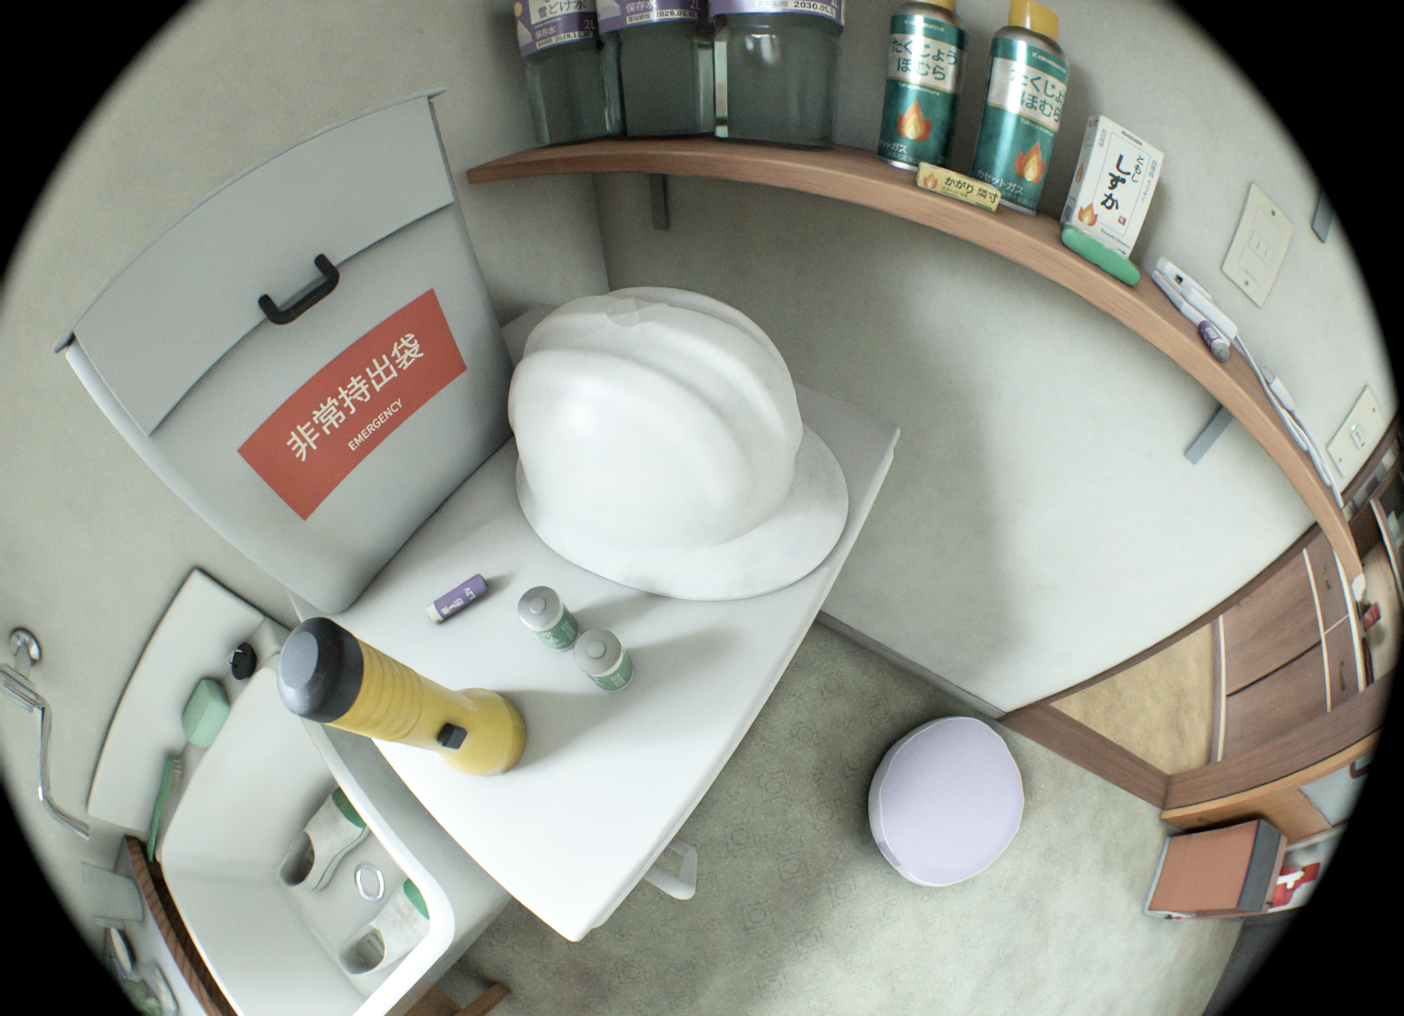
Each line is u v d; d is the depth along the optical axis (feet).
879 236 1.281
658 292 0.871
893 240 1.260
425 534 1.067
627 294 0.890
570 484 0.832
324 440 0.711
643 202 1.715
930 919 2.189
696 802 0.781
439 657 0.873
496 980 2.016
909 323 1.482
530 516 1.041
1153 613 1.398
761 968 2.144
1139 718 2.731
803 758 3.135
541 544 1.034
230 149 0.406
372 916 1.187
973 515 1.947
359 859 1.360
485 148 1.195
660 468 0.762
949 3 0.336
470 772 0.662
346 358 0.676
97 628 0.494
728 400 0.743
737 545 0.932
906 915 2.255
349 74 0.550
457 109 0.975
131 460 0.581
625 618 0.920
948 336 1.410
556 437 0.784
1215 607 1.028
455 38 0.715
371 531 0.922
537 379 0.779
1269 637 1.689
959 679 3.067
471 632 0.907
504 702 0.757
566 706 0.814
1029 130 0.488
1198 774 1.760
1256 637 1.958
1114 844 2.056
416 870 0.826
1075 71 0.347
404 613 0.935
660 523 0.848
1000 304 1.171
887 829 2.487
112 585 0.567
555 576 0.983
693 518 0.845
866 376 1.806
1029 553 1.838
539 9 0.633
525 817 0.685
